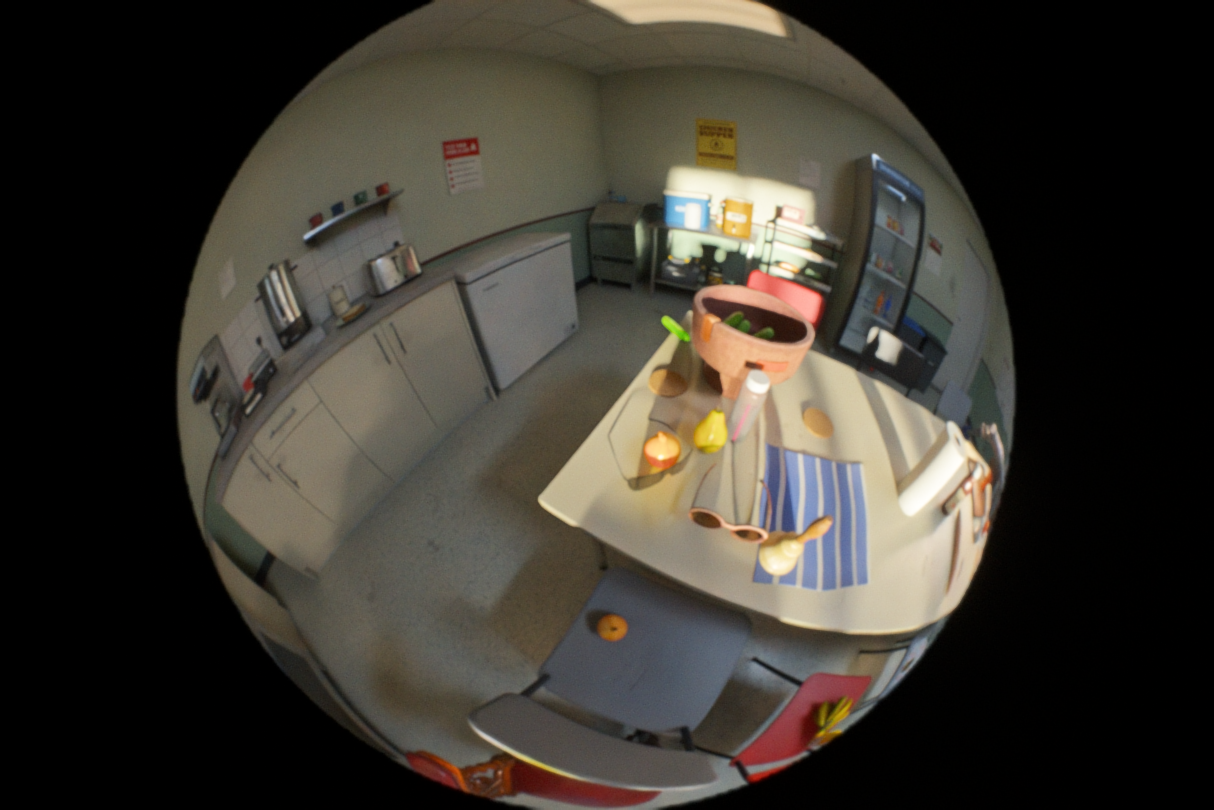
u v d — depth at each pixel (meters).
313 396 0.724
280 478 0.575
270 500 0.500
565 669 0.415
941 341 1.132
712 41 0.589
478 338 1.532
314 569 0.728
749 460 0.503
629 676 0.395
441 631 0.730
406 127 0.826
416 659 0.589
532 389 1.822
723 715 0.400
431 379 1.278
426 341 1.182
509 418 1.639
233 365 0.434
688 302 2.679
